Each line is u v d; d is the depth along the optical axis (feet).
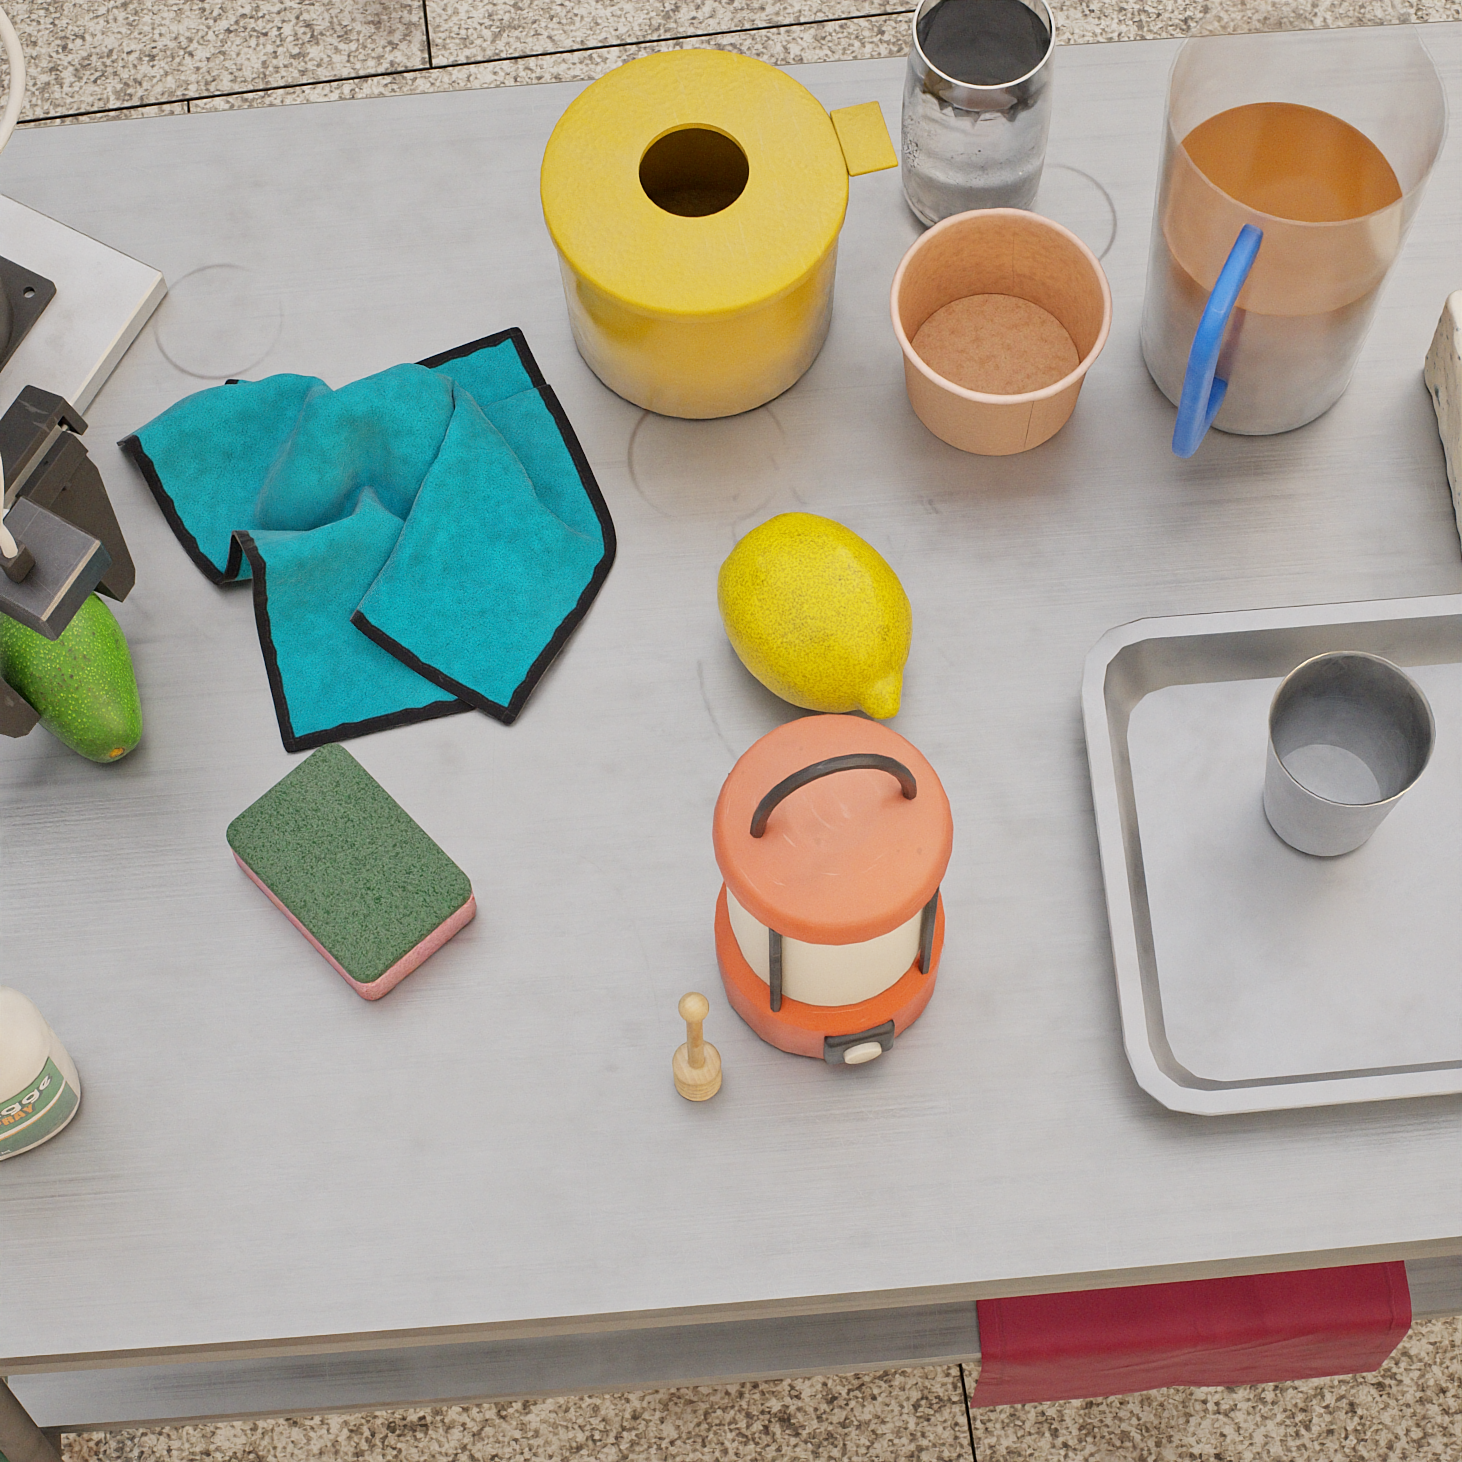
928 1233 4.729
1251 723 4.997
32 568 4.530
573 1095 4.803
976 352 5.192
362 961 4.765
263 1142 4.780
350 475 5.076
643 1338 6.198
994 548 5.103
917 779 4.365
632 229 4.857
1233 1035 4.826
